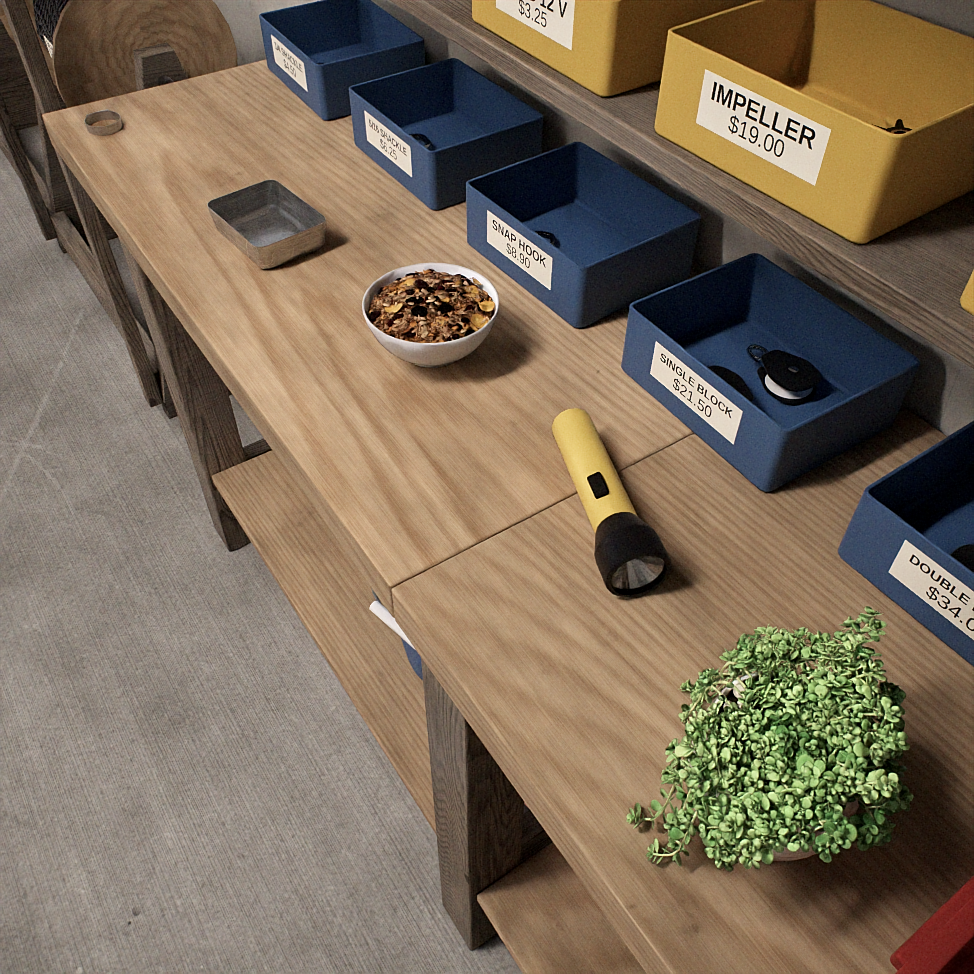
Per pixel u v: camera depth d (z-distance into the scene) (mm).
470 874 1121
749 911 551
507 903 1169
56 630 1713
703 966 531
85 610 1743
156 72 1625
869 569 708
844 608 700
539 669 663
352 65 1209
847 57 724
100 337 2307
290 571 1528
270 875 1409
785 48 744
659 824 586
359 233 1056
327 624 1456
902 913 551
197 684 1634
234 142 1203
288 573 1526
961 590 641
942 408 826
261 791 1499
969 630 650
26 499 1936
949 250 600
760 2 695
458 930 1346
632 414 848
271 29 1276
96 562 1821
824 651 560
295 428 835
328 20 1357
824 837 471
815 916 549
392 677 1391
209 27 1696
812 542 744
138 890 1395
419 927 1357
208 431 1613
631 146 724
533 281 957
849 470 798
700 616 695
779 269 876
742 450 778
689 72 655
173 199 1106
